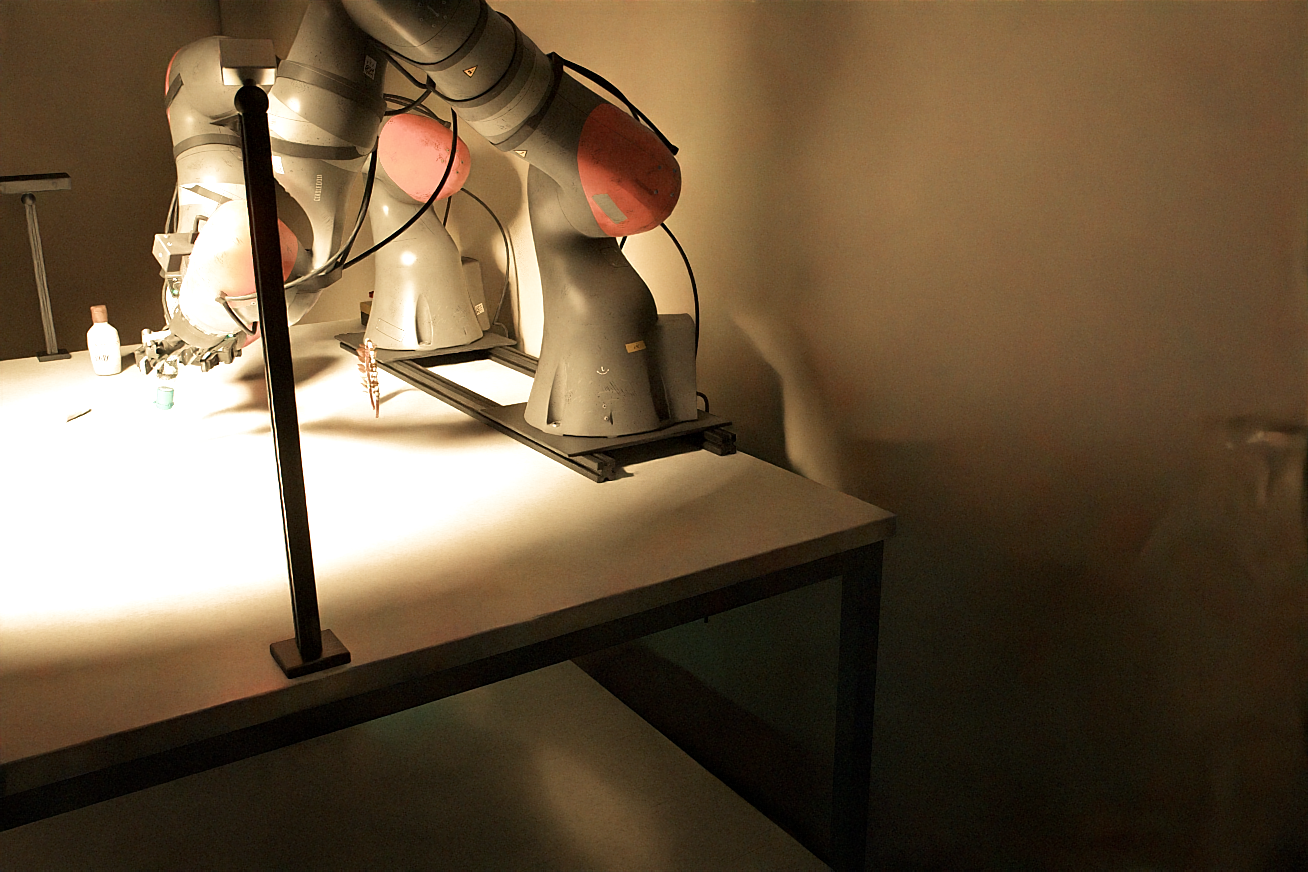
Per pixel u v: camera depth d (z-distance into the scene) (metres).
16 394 2.044
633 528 1.379
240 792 1.761
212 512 1.442
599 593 1.198
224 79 0.897
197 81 1.809
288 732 1.033
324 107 1.297
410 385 2.079
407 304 2.192
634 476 1.568
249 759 1.851
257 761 1.845
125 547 1.329
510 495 1.497
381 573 1.253
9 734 0.930
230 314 1.383
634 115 1.623
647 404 1.644
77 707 0.974
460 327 2.235
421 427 1.811
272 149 1.310
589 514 1.426
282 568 1.267
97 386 2.095
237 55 0.888
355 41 1.331
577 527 1.383
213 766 1.000
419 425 1.822
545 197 1.597
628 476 1.568
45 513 1.442
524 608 1.164
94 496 1.504
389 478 1.568
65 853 1.611
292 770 1.820
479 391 2.031
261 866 1.587
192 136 1.853
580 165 1.491
